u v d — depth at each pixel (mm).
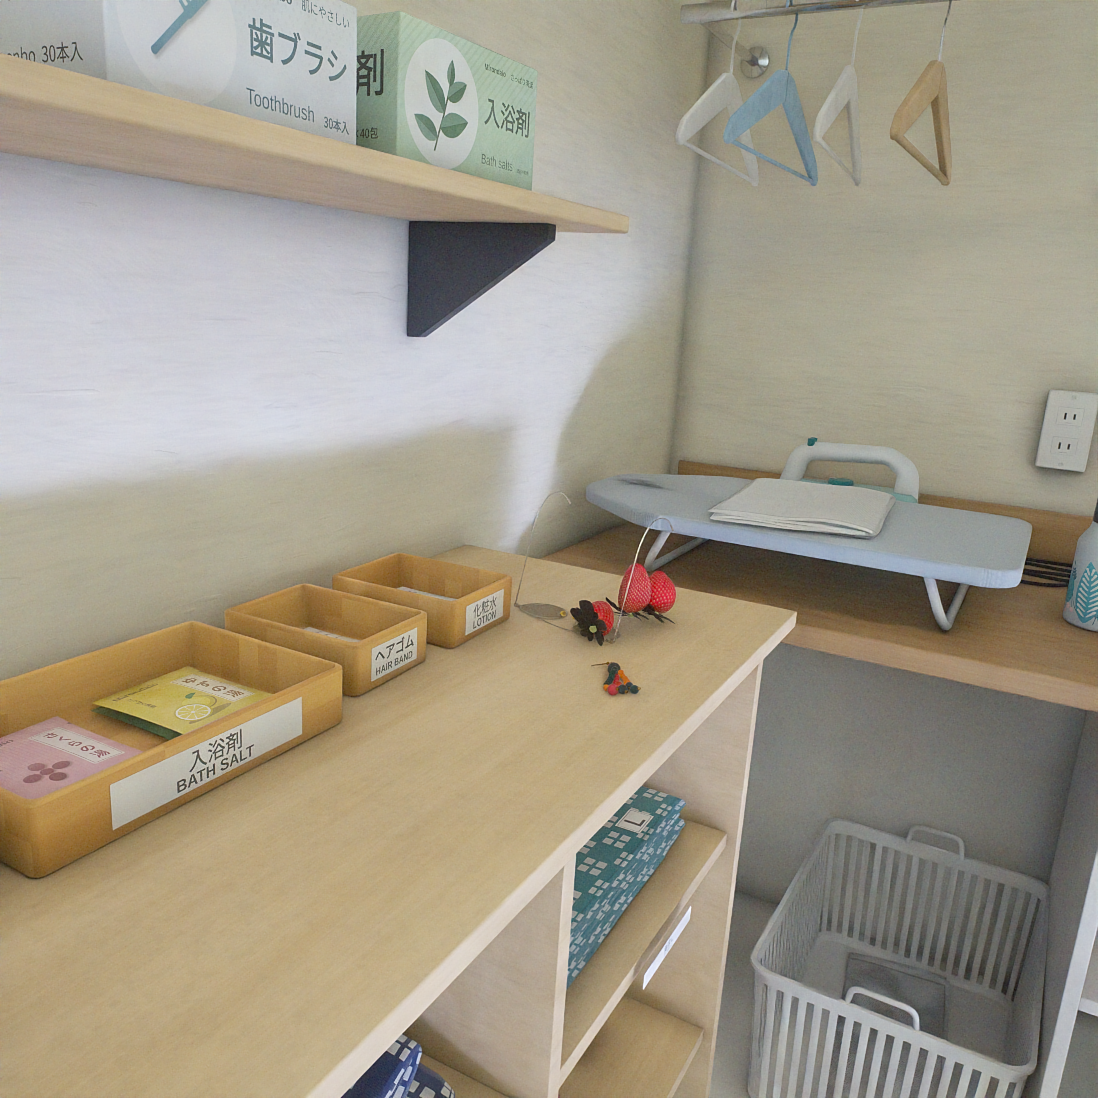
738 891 1901
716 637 920
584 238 1352
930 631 1135
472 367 1156
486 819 575
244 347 833
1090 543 1158
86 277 691
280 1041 397
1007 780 1610
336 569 996
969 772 1638
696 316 1734
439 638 848
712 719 1063
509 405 1249
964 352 1531
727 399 1737
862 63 1520
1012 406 1513
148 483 769
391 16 701
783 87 1303
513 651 852
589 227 943
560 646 871
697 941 1130
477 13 1044
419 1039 741
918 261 1538
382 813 575
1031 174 1438
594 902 861
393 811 578
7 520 670
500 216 878
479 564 1122
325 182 682
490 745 670
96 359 709
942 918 1662
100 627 753
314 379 918
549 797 605
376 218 956
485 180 750
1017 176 1448
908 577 1369
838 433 1653
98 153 595
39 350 669
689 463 1780
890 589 1302
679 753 1092
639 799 1042
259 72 592
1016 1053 1371
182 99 545
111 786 520
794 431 1689
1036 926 1563
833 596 1254
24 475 675
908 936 1750
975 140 1465
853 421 1636
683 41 1532
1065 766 1561
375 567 949
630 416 1606
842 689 1719
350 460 986
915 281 1545
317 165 591
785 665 1762
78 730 615
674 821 1040
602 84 1320
